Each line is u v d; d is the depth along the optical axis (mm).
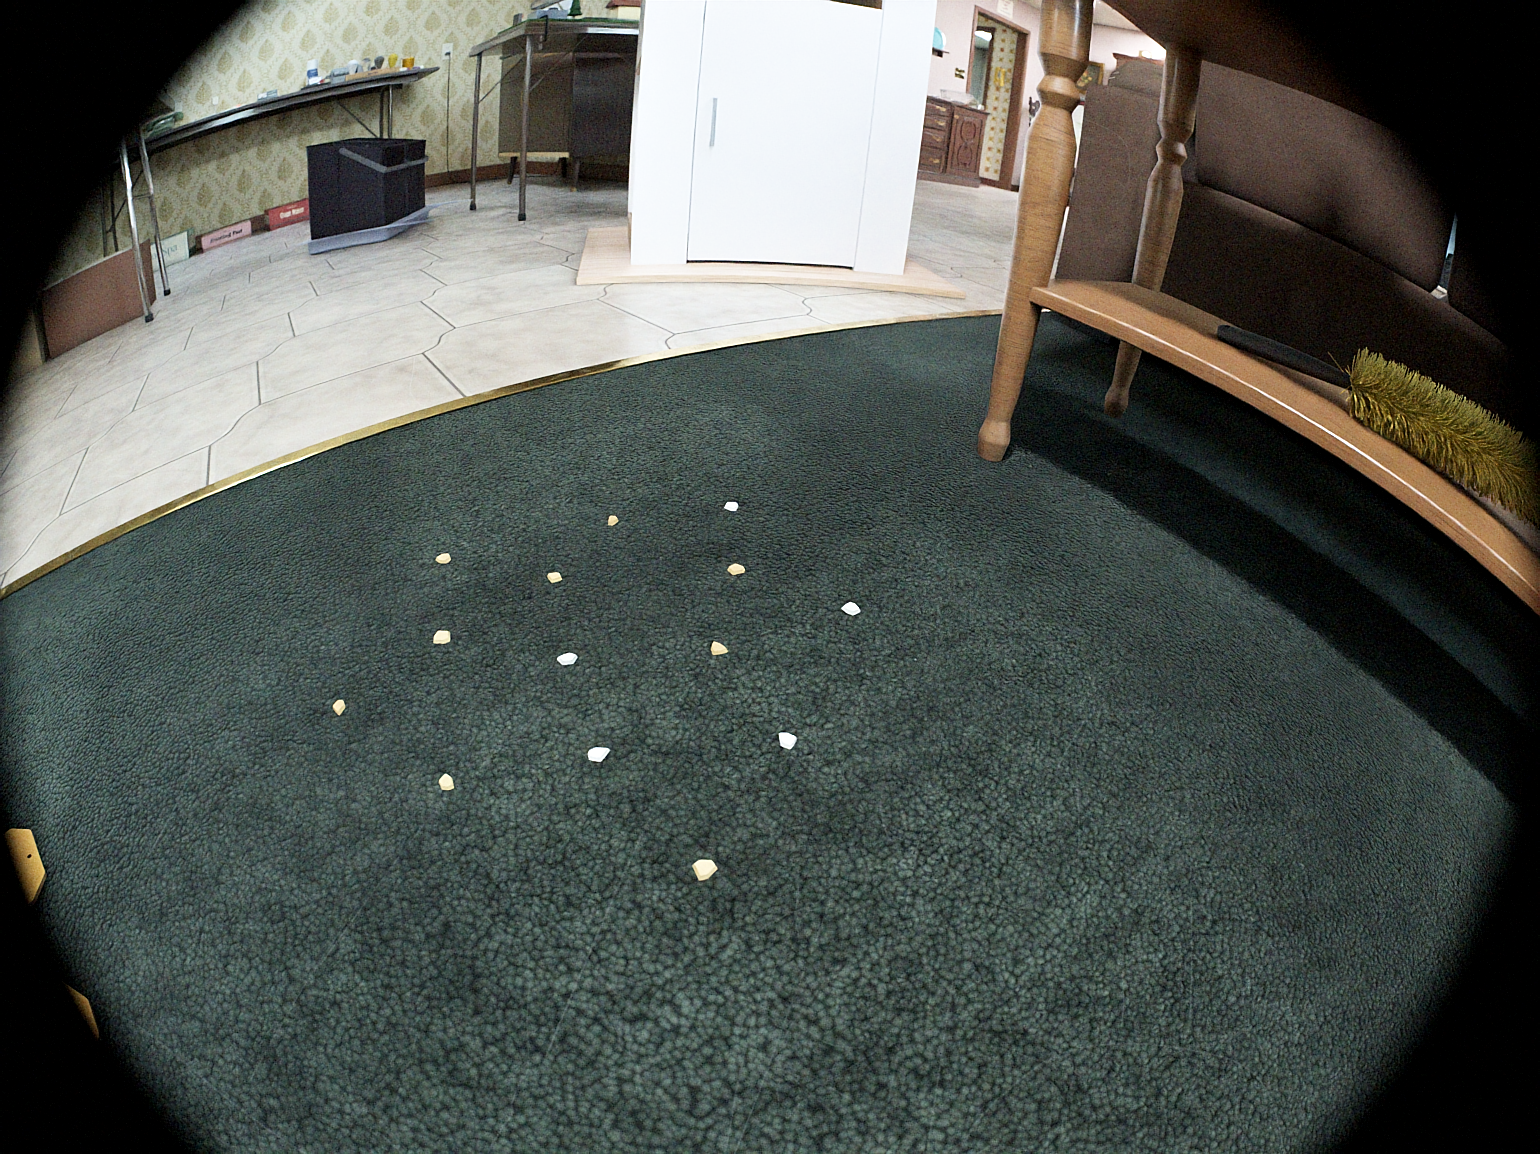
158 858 279
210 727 363
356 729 385
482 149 3546
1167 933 316
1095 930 320
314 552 521
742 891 335
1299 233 820
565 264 1380
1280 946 299
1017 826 375
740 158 1212
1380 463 396
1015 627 517
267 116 2433
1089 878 347
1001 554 594
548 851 341
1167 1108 234
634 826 360
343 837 325
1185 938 312
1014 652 494
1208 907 327
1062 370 1059
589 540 560
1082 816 381
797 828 368
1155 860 355
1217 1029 265
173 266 2287
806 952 311
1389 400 457
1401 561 716
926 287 1351
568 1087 245
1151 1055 259
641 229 1270
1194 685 479
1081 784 401
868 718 435
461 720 403
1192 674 489
